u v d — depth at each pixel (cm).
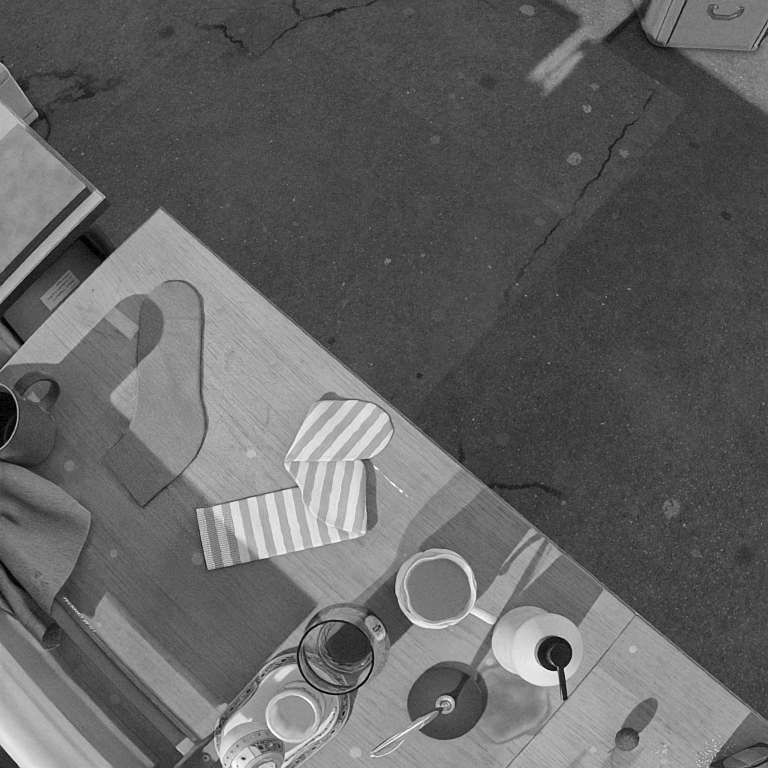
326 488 75.8
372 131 182.6
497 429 159.7
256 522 75.2
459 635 71.9
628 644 71.2
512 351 164.8
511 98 185.5
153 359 80.6
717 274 170.1
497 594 73.1
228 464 77.3
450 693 69.7
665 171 178.7
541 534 75.0
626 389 161.9
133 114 186.3
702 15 178.3
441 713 69.1
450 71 188.3
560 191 176.9
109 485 76.7
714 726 68.1
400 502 76.0
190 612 72.8
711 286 169.1
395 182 178.0
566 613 72.3
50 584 68.2
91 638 66.7
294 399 79.4
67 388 80.1
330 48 191.3
